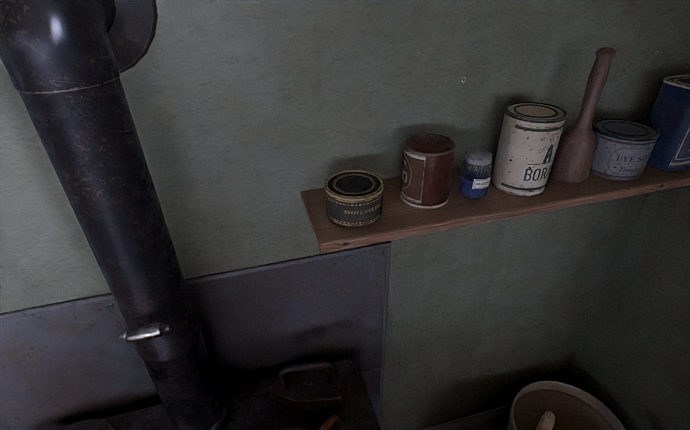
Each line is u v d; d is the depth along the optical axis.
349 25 0.655
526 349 1.337
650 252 1.101
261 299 0.910
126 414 0.927
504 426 1.574
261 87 0.670
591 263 1.176
